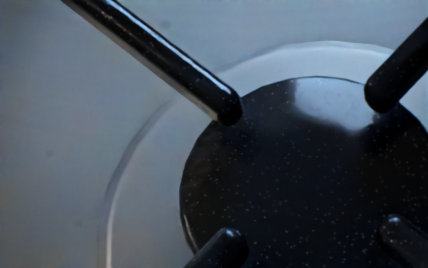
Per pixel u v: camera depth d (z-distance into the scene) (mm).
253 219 271
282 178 274
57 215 308
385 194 269
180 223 298
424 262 248
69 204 309
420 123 279
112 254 297
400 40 318
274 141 279
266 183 274
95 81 325
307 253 266
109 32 286
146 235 298
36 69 329
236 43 324
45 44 332
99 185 311
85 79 325
